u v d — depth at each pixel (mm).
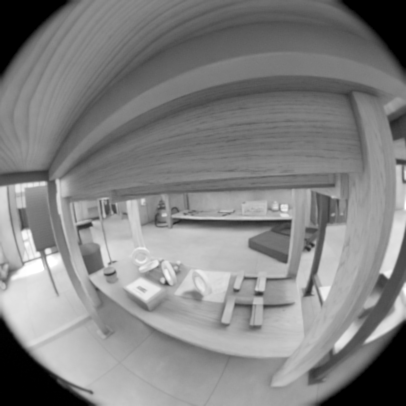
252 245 1390
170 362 319
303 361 115
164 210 2748
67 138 172
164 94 91
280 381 133
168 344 424
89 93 97
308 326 386
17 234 709
